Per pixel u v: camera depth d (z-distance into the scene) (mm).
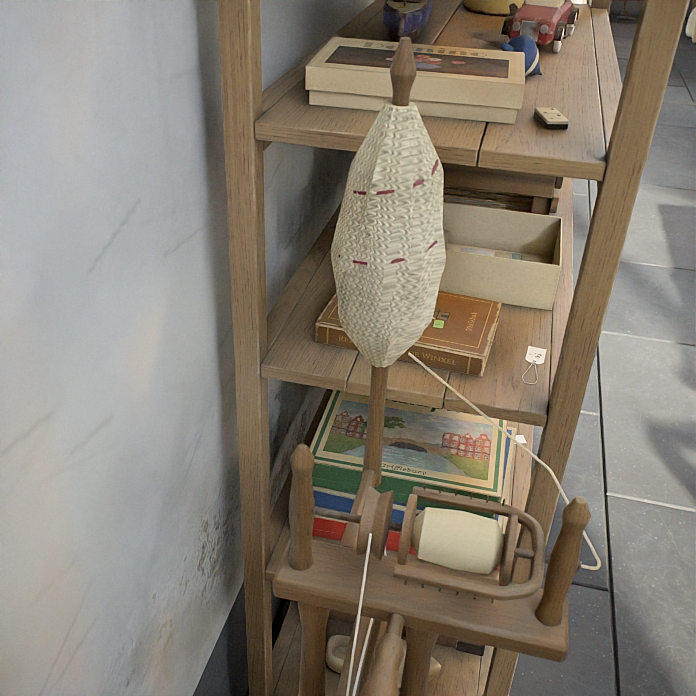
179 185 777
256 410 955
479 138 747
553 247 1177
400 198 628
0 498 565
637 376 2340
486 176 1196
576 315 786
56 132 559
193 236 832
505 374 923
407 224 638
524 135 760
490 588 609
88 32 579
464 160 732
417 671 742
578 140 754
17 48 504
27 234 545
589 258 751
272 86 871
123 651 833
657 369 2376
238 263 849
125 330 713
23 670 638
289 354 940
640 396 2255
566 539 617
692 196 3575
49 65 539
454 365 918
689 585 1686
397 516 1118
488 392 892
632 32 6648
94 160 614
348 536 747
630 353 2445
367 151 633
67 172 580
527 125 787
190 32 747
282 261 1187
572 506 604
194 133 792
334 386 909
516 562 986
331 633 1427
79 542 694
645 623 1598
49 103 546
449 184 1216
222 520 1102
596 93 898
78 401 651
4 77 496
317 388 1592
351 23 1176
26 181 534
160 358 800
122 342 711
